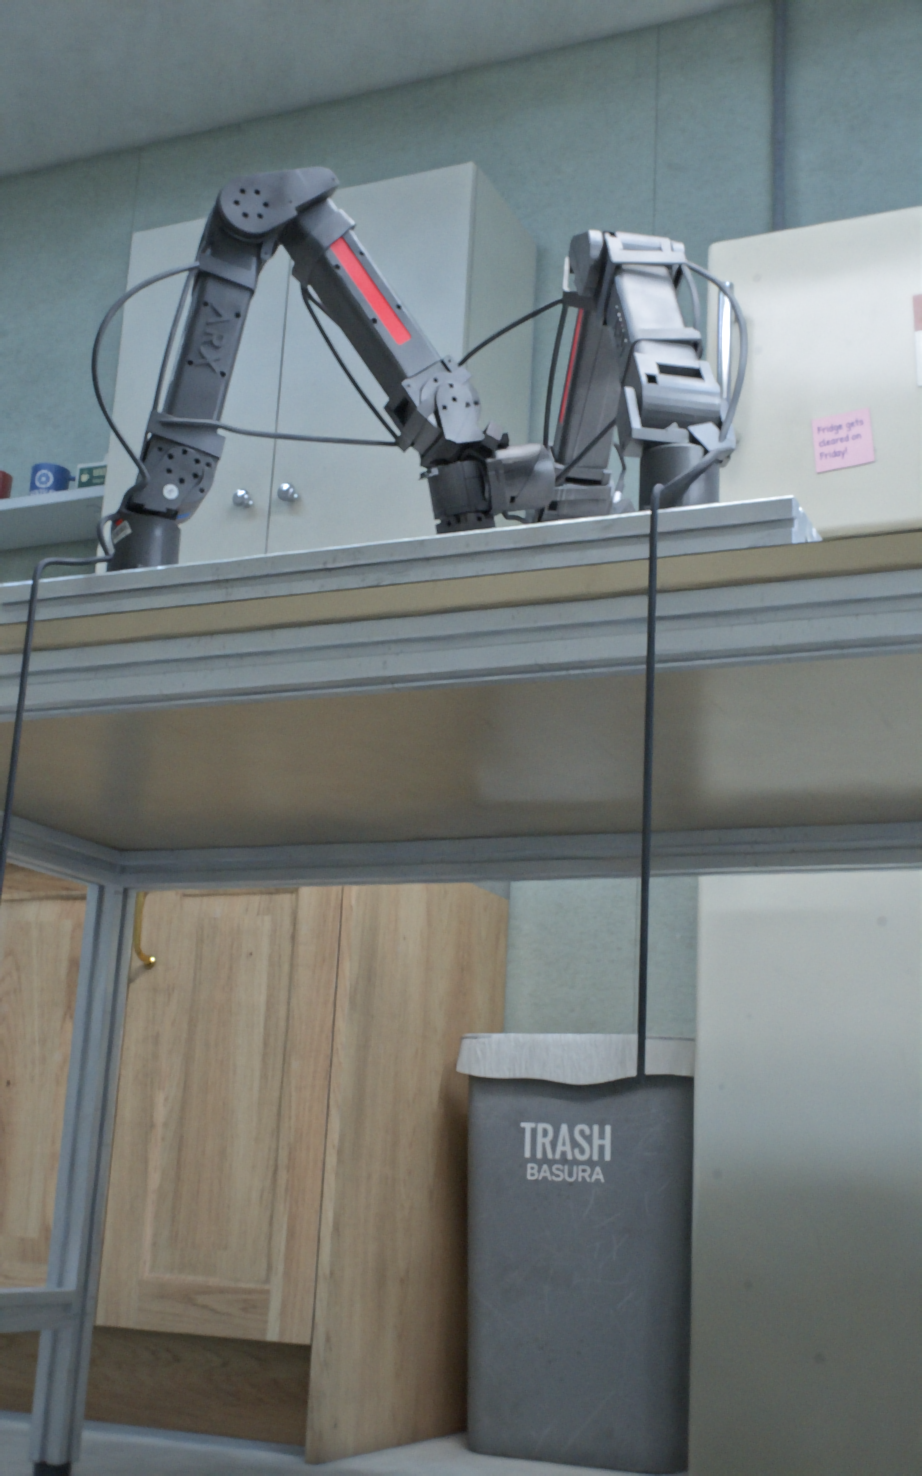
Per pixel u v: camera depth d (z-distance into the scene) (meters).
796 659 1.243
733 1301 2.085
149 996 2.704
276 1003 2.615
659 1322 2.517
